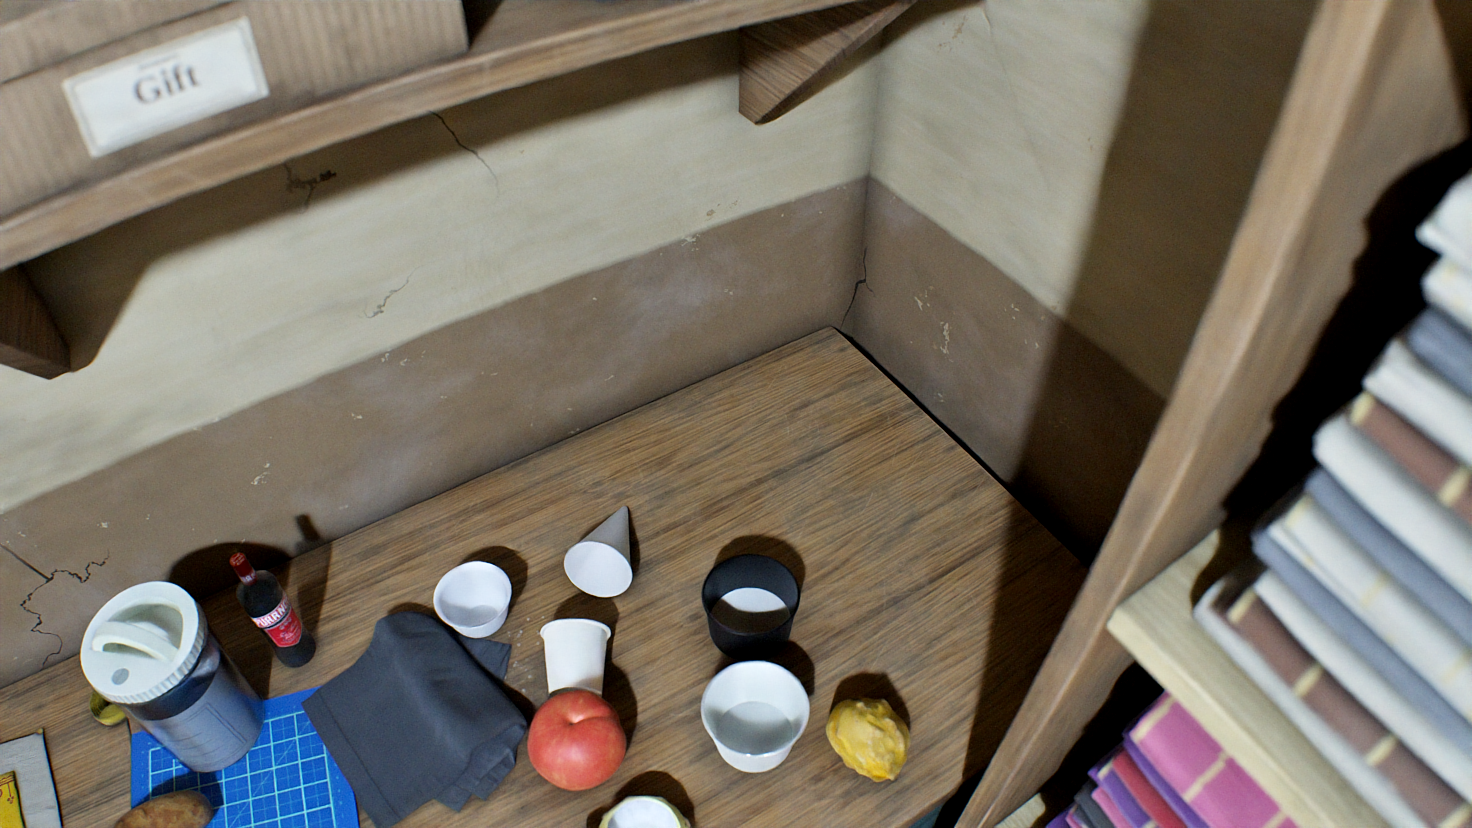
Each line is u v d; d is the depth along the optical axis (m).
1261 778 0.397
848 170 1.044
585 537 0.903
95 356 0.680
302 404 0.832
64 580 0.782
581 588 0.905
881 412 1.085
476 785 0.756
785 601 0.889
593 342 0.995
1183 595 0.458
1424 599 0.313
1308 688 0.375
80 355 0.671
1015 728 0.579
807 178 1.017
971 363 1.039
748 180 0.972
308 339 0.794
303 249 0.739
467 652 0.854
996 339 0.984
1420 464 0.298
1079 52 0.732
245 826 0.720
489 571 0.877
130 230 0.639
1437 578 0.308
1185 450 0.371
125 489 0.769
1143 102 0.697
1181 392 0.361
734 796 0.763
